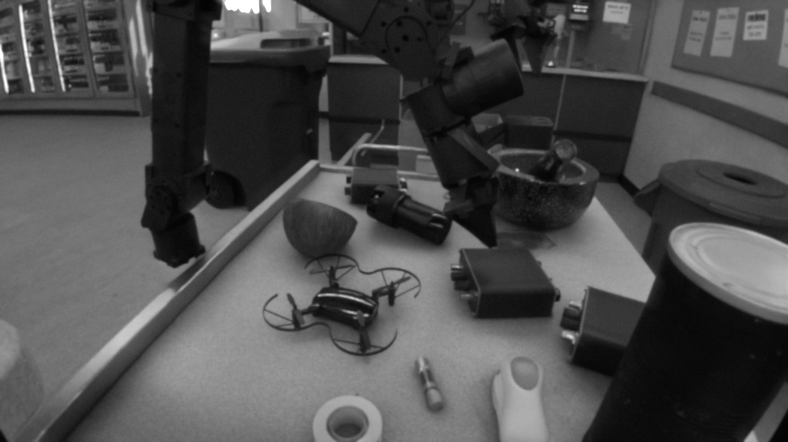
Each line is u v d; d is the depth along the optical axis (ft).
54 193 9.218
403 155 3.911
